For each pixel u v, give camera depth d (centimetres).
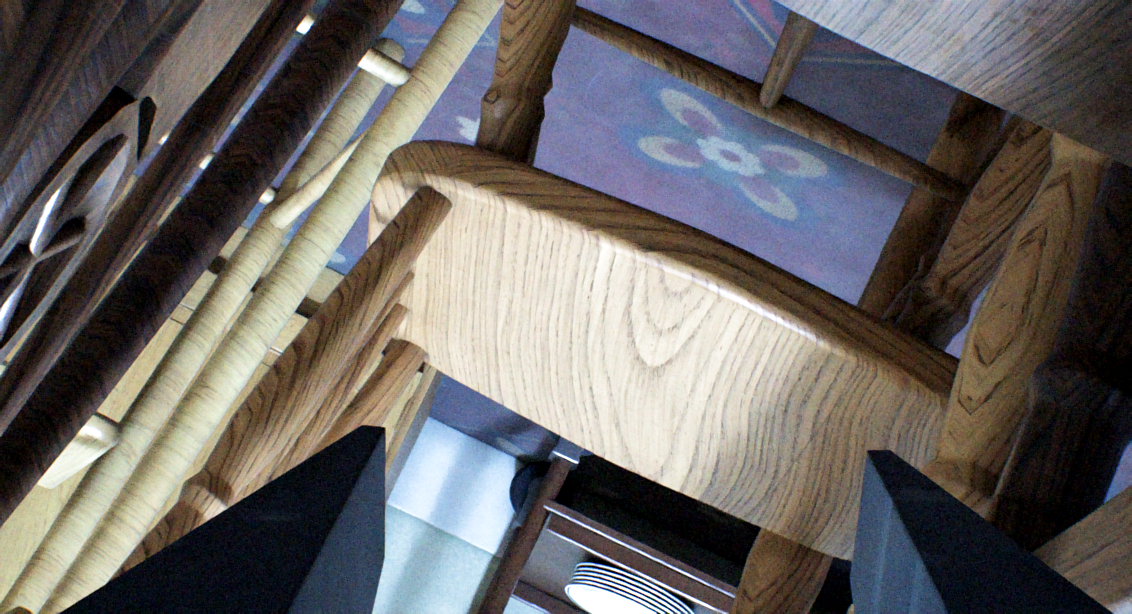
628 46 191.4
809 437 160.5
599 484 363.0
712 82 190.9
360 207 202.9
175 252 99.8
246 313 199.3
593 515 367.9
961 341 260.1
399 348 178.5
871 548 16.2
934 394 145.8
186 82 86.3
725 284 145.1
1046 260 137.0
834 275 259.1
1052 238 137.6
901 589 15.4
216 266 325.7
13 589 227.1
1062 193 138.9
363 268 147.5
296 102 102.7
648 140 249.1
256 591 14.0
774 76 185.0
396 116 204.1
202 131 93.9
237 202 101.3
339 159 221.4
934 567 14.7
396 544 364.1
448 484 366.5
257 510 15.1
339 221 201.7
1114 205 116.4
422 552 364.2
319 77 103.2
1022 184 151.4
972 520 15.4
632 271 147.9
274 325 199.4
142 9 66.9
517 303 161.6
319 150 248.0
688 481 179.8
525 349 169.1
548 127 256.8
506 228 150.5
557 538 328.8
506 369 174.7
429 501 365.4
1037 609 14.2
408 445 345.6
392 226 149.0
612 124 249.4
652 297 150.3
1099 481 112.2
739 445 167.8
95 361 97.6
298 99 102.7
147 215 93.0
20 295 83.8
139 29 67.2
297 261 200.3
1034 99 109.0
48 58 55.1
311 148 248.2
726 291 145.1
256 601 13.9
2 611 225.9
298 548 14.6
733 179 248.7
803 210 248.1
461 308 167.2
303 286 200.6
